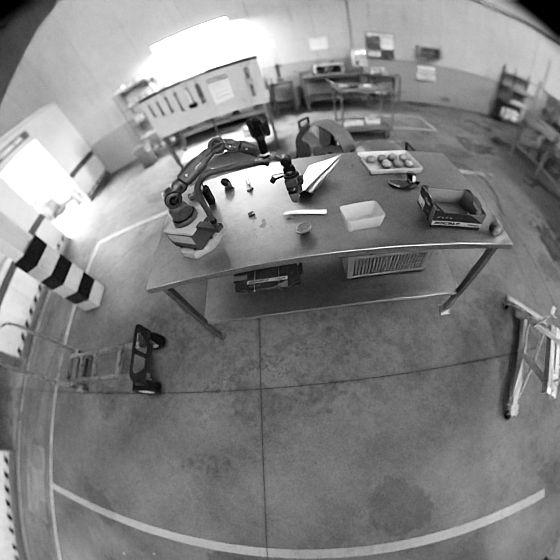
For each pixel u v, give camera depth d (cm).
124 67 222.9
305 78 270.9
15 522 163.0
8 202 213.1
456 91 248.3
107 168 450.6
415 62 220.0
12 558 121.1
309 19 176.6
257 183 126.9
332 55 248.5
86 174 389.0
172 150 277.3
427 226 90.4
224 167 65.6
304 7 151.9
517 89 149.6
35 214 278.2
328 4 139.9
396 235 92.2
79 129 319.1
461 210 88.8
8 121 191.9
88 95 250.3
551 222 149.8
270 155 61.7
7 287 239.1
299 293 160.7
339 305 151.0
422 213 93.6
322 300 154.9
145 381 165.0
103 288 262.4
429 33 143.0
